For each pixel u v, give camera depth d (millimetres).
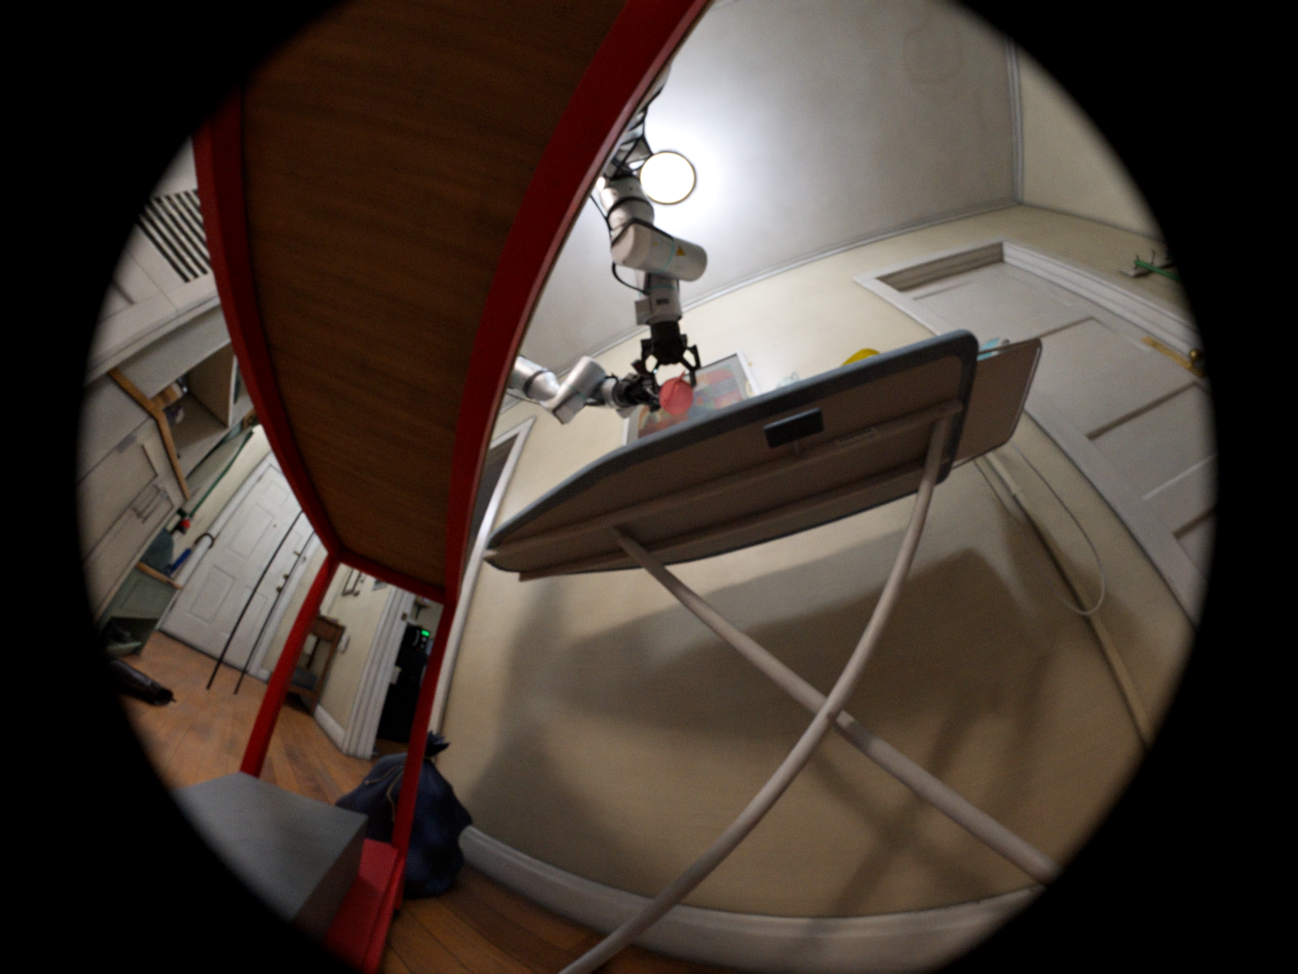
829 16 548
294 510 2401
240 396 805
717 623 429
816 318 1213
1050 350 587
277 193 115
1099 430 397
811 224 1459
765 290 1615
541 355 2212
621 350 2015
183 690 495
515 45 88
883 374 361
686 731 561
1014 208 940
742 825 213
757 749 474
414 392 287
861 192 1248
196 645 1104
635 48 84
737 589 721
